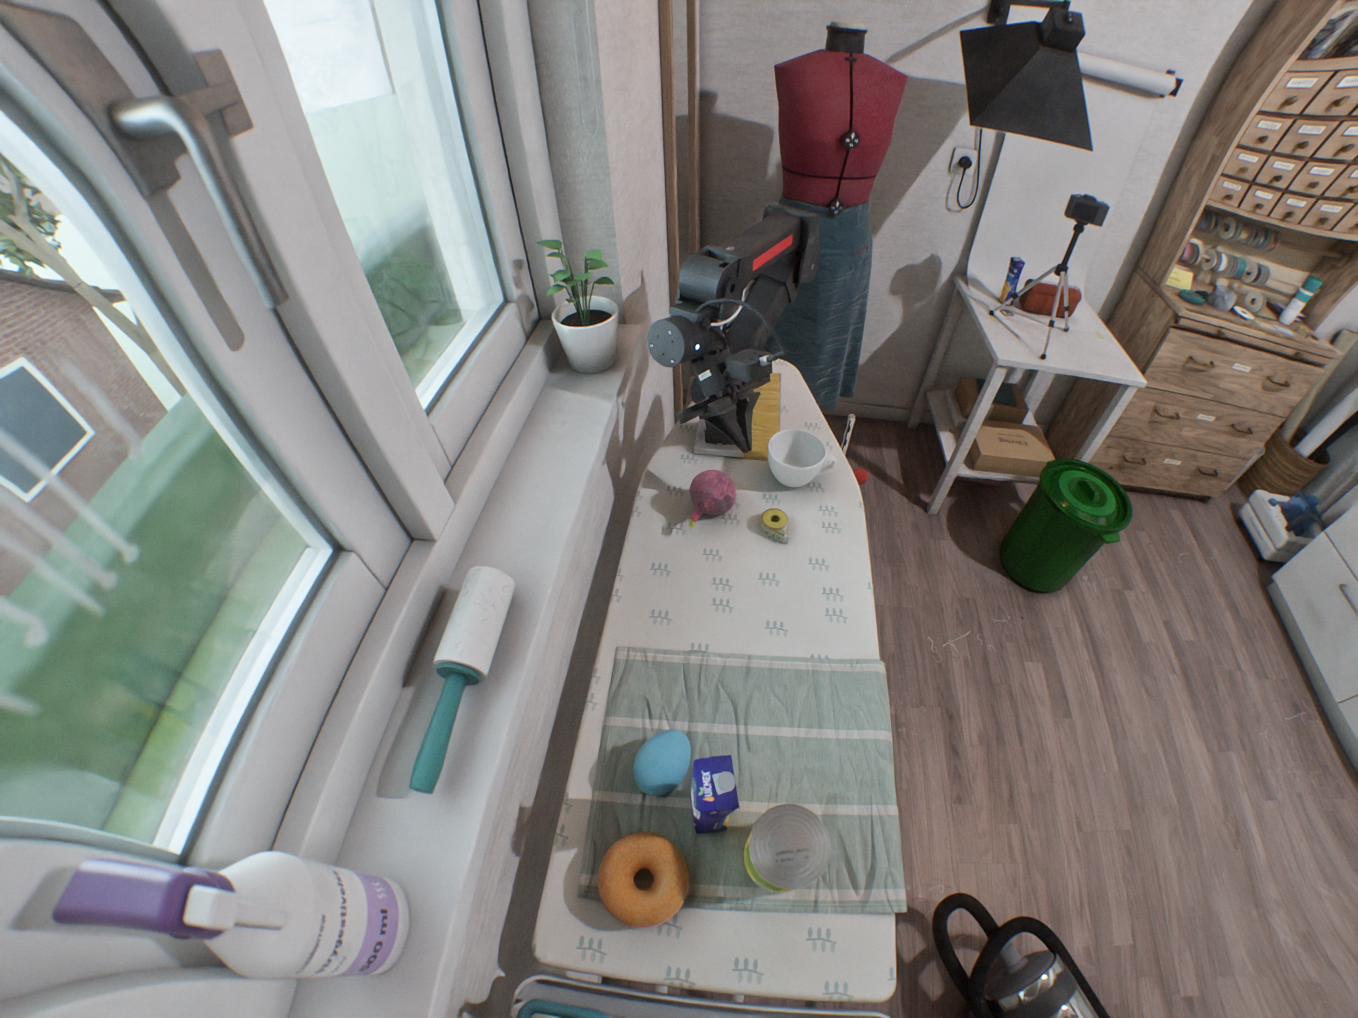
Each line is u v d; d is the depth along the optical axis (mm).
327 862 365
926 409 2323
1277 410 1599
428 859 384
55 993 182
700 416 762
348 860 379
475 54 489
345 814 391
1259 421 1658
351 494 428
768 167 1629
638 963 478
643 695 658
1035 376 2039
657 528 828
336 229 362
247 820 319
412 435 460
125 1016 194
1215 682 1541
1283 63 971
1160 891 1165
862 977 465
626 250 827
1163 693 1533
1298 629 1558
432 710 462
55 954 188
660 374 1280
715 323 695
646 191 919
